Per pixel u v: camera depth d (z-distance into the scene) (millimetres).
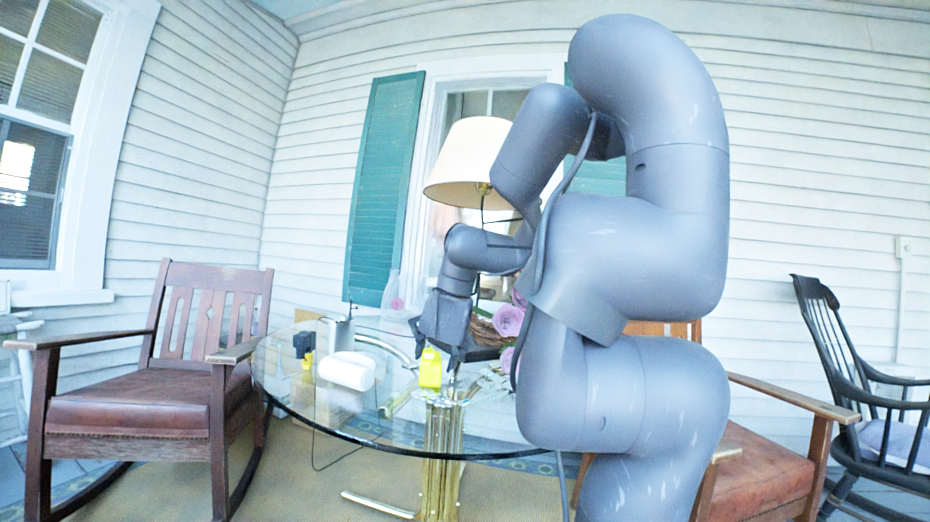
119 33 1007
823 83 1233
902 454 608
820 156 1241
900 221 1101
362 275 1790
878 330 1111
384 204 1779
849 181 1190
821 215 1230
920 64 1069
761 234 1314
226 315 1828
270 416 1329
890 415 629
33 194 828
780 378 1236
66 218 936
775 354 1257
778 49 1305
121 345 1172
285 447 1231
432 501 854
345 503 966
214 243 1717
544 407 183
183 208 1487
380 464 1255
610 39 202
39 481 480
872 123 1150
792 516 602
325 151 1993
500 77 1729
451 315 598
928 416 711
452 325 600
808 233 1247
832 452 792
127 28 1024
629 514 176
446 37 1828
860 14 1152
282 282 2025
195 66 1414
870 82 1160
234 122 1750
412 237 1784
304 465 1137
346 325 722
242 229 1935
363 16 1945
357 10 1880
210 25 1437
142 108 1181
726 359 1334
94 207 1031
